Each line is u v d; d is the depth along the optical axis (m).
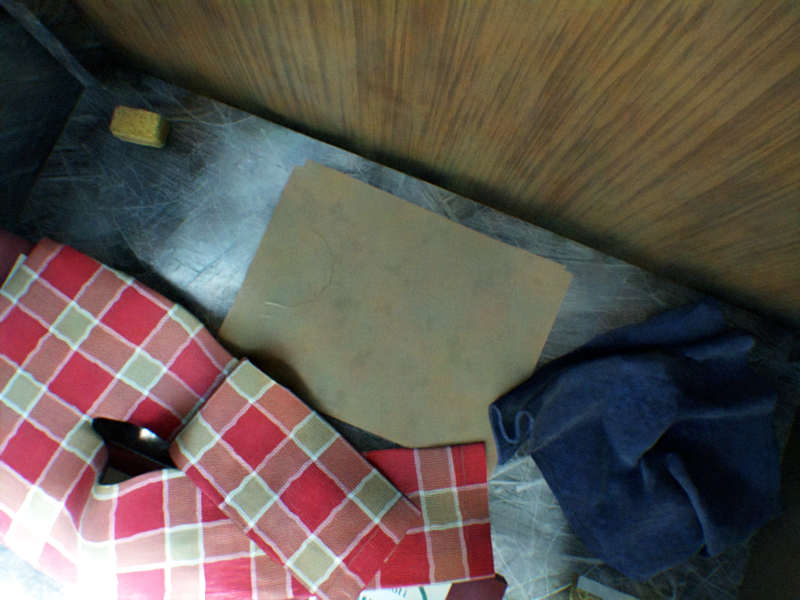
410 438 0.527
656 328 0.559
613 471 0.552
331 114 0.566
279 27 0.444
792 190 0.377
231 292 0.583
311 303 0.546
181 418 0.560
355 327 0.542
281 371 0.537
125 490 0.475
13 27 0.522
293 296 0.547
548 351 0.573
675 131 0.370
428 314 0.543
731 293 0.589
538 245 0.589
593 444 0.545
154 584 0.495
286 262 0.551
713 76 0.309
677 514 0.521
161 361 0.548
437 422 0.529
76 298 0.531
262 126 0.609
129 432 0.564
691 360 0.548
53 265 0.536
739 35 0.275
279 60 0.498
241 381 0.512
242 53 0.513
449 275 0.549
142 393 0.548
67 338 0.525
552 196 0.543
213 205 0.597
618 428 0.544
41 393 0.519
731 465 0.551
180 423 0.560
